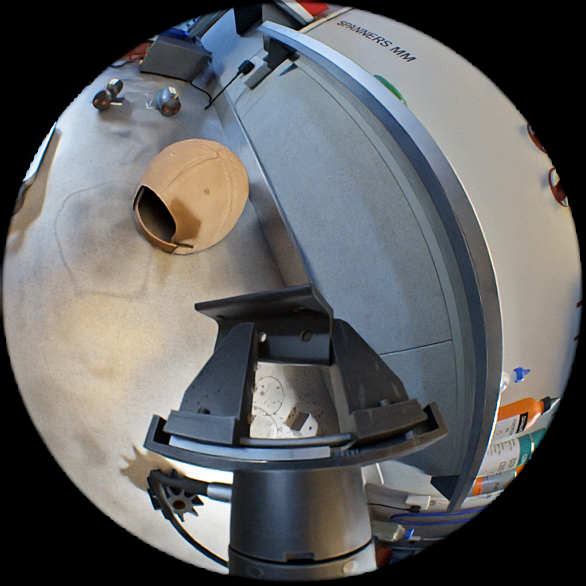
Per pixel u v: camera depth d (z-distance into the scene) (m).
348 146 0.262
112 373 0.138
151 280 0.207
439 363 0.255
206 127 0.353
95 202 0.153
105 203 0.166
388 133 0.131
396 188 0.242
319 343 0.120
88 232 0.145
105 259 0.162
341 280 0.340
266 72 0.278
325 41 0.161
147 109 0.220
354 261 0.317
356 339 0.115
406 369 0.296
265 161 0.370
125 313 0.172
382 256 0.286
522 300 0.138
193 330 0.234
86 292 0.137
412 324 0.278
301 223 0.360
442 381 0.254
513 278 0.145
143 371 0.168
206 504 0.135
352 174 0.276
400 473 0.334
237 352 0.110
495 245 0.157
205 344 0.241
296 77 0.254
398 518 0.358
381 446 0.070
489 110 0.080
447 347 0.244
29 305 0.067
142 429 0.138
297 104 0.282
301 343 0.126
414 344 0.281
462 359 0.214
